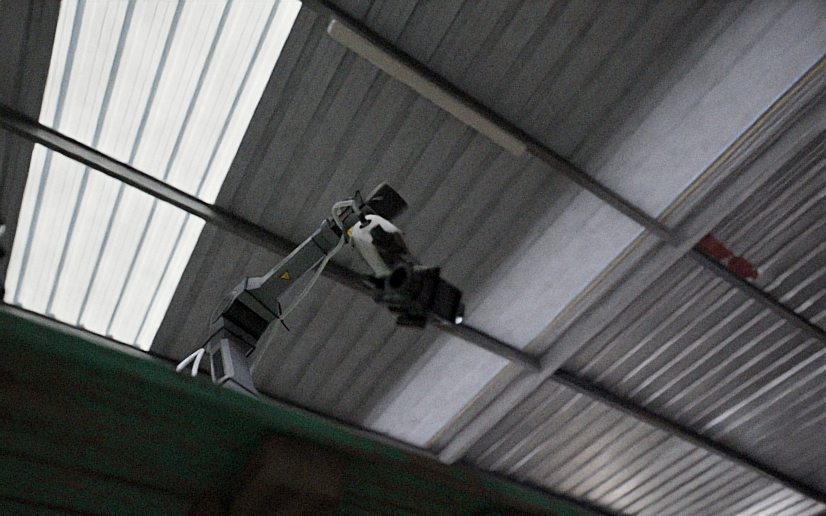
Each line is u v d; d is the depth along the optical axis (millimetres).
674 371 4428
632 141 3149
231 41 2728
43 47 2716
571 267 3746
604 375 4435
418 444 4911
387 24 2705
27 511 496
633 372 4433
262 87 2875
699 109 3046
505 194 3341
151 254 3509
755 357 4402
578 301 3905
